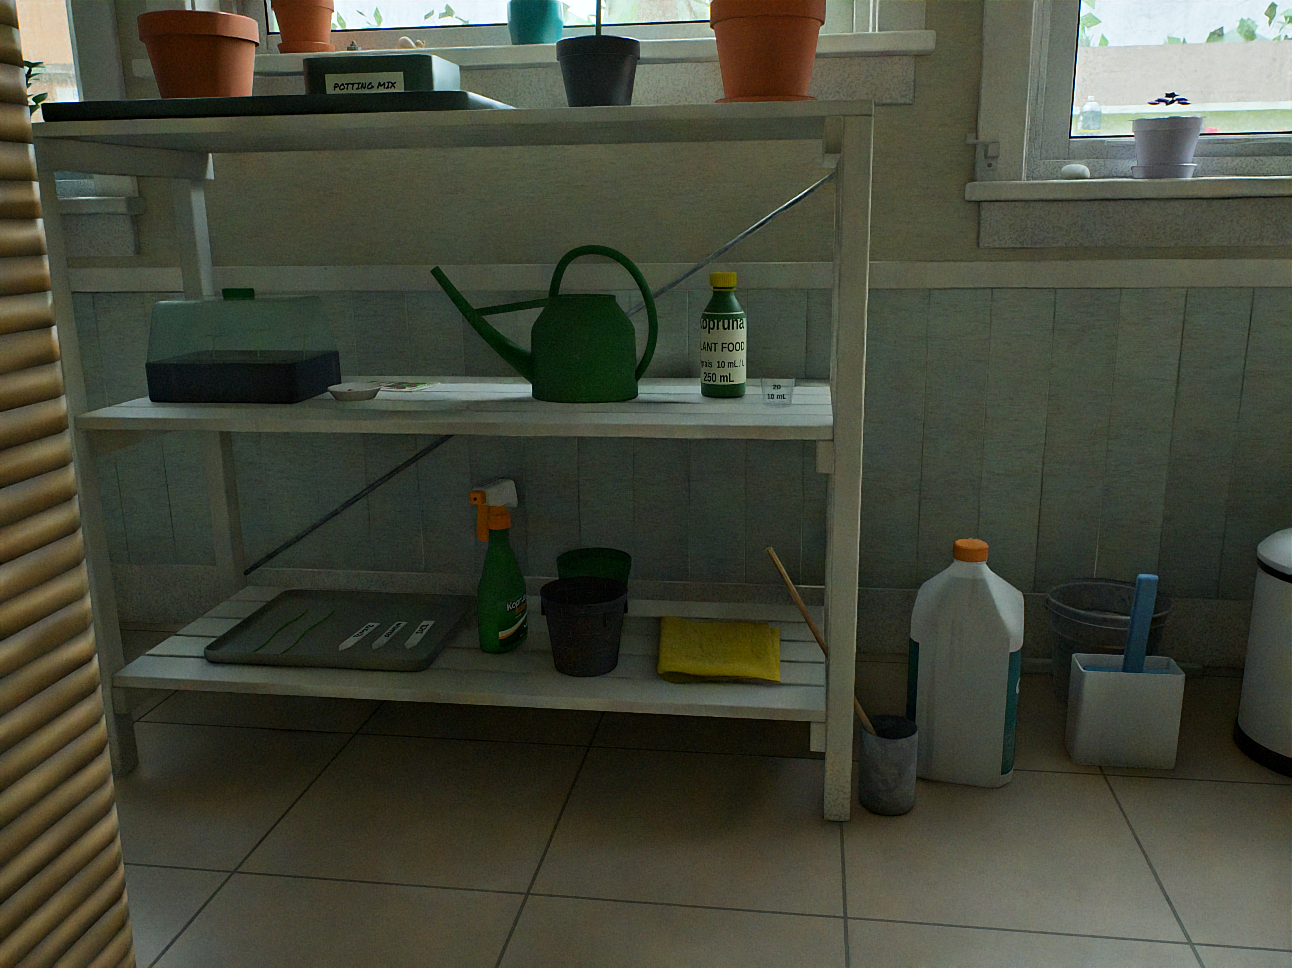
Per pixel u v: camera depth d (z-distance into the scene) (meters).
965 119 1.545
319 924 1.099
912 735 1.263
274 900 1.139
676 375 1.692
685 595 1.778
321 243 1.722
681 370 1.689
